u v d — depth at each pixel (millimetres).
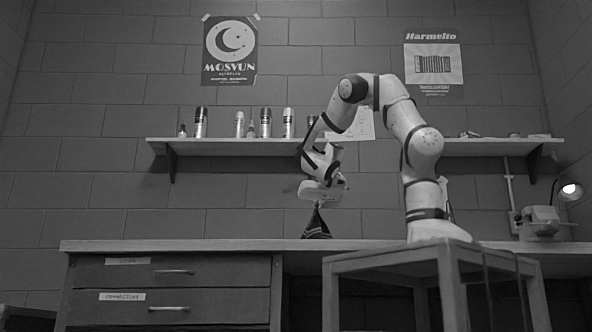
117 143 2635
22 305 2330
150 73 2796
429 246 1156
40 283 2366
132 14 2946
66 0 2982
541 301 1351
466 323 1680
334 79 2780
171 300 1697
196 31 2902
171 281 1721
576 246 1717
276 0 2985
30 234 2454
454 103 2719
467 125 2668
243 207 2499
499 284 2307
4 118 2685
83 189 2540
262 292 1705
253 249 1714
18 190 2539
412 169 1519
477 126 2666
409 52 2842
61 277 2376
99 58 2832
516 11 2943
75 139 2644
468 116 2688
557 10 2604
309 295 2337
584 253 1708
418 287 1650
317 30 2904
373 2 2976
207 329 1705
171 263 1744
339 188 2071
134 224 2470
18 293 2350
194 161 2595
